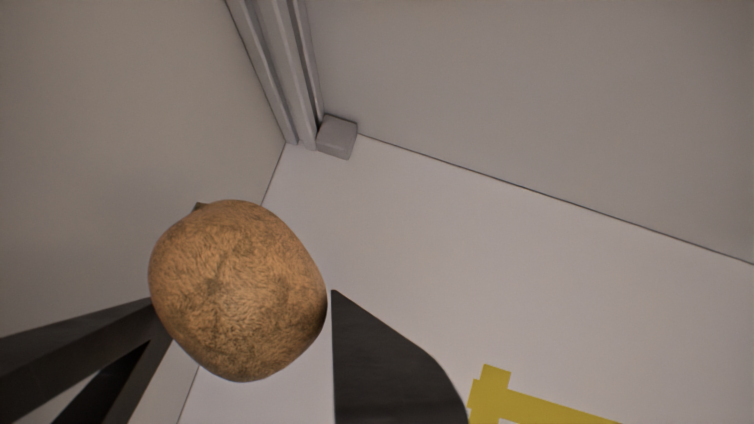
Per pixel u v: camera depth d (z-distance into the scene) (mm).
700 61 212
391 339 98
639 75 235
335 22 280
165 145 230
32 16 133
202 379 395
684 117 255
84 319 112
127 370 119
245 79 300
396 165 435
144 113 204
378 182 432
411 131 397
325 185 430
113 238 212
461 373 401
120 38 173
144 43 188
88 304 209
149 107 206
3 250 150
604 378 402
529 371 402
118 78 179
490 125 340
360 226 424
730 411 398
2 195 143
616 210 413
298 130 414
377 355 90
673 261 423
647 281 419
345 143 410
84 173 178
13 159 143
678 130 269
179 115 234
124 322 115
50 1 137
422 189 431
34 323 177
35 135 149
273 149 408
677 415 397
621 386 401
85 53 158
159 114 216
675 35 202
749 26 184
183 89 229
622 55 226
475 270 418
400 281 415
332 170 433
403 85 326
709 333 411
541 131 324
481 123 342
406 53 287
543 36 232
